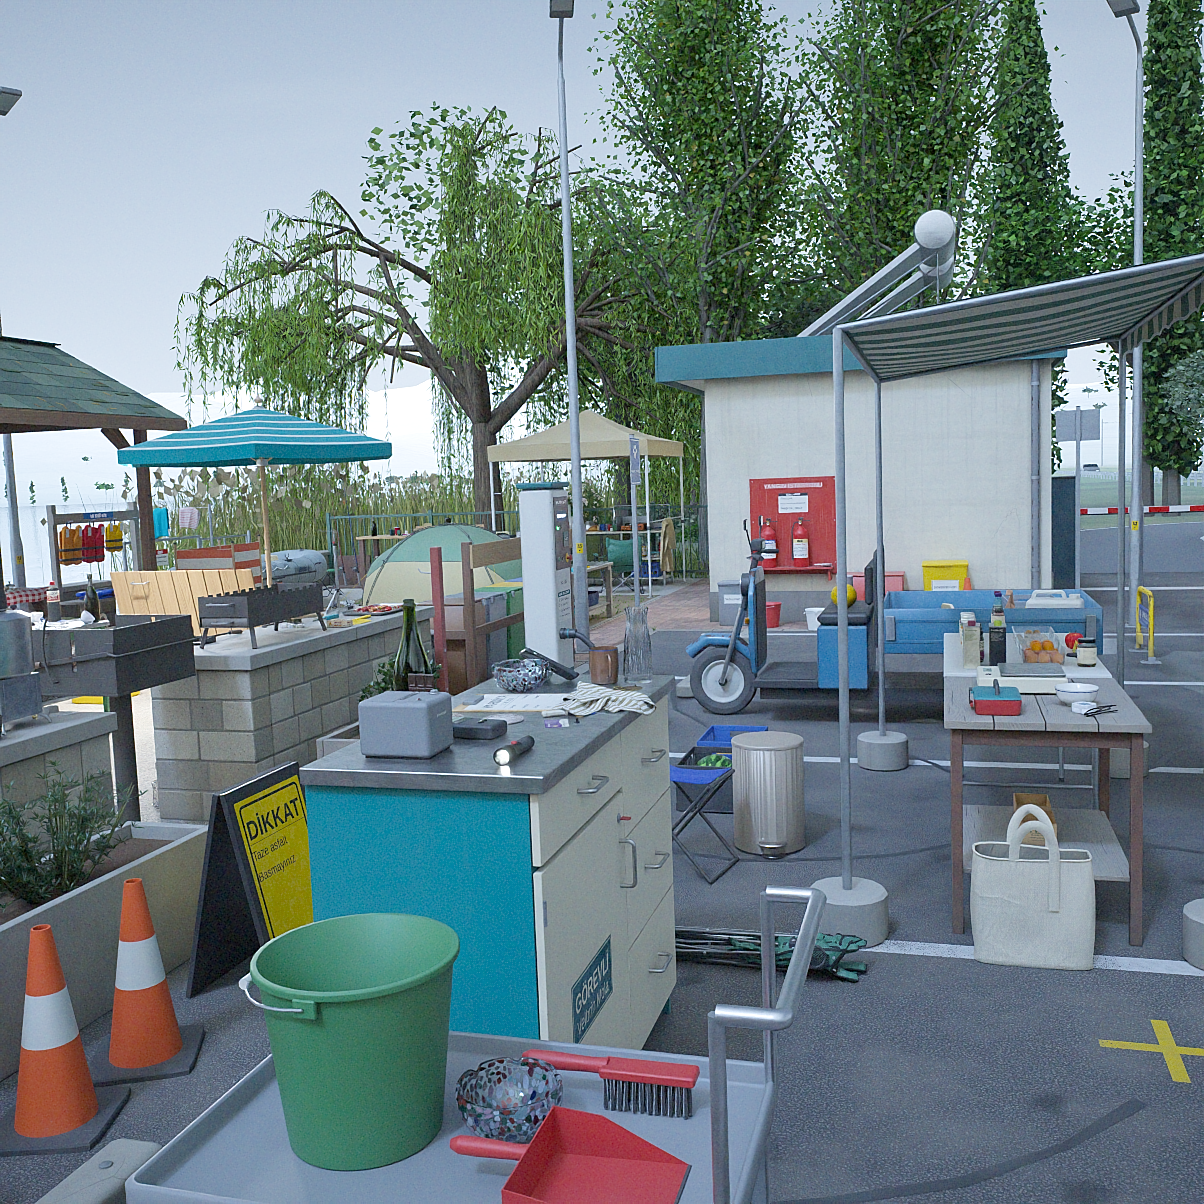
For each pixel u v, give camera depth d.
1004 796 5.474
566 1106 1.760
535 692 3.109
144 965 3.160
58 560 12.955
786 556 12.215
